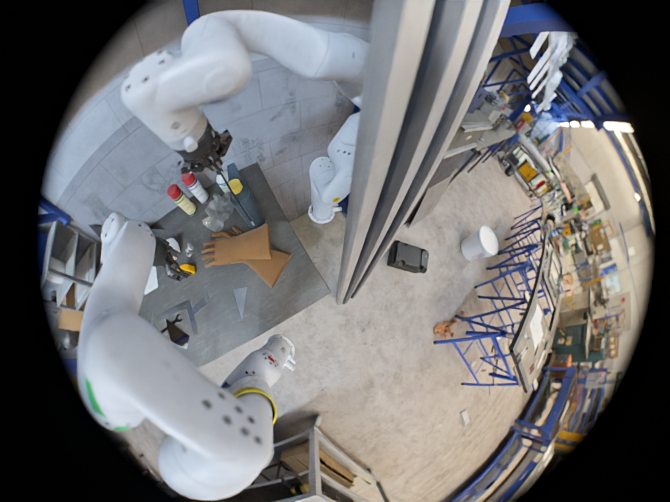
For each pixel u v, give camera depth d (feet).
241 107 1.813
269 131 2.503
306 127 2.905
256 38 0.399
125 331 0.168
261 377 0.929
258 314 1.967
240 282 2.071
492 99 4.256
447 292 5.649
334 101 2.675
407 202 1.309
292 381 3.855
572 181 13.385
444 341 4.465
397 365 4.462
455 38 0.295
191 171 0.804
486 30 0.241
